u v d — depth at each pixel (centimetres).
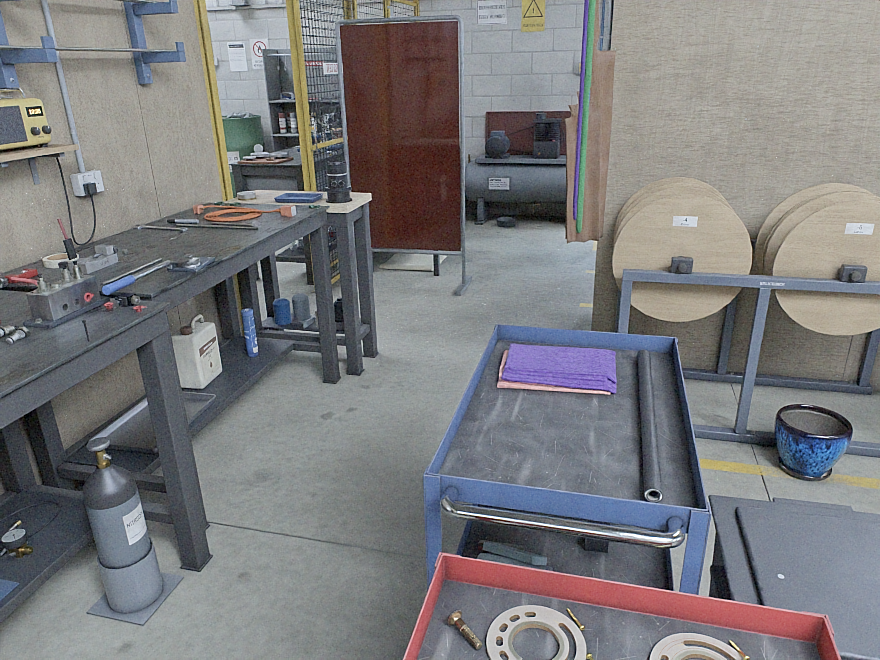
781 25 268.9
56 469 233.3
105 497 181.0
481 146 677.8
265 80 675.7
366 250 340.2
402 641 183.6
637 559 144.8
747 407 268.2
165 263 206.5
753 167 291.1
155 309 178.8
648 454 117.4
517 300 445.2
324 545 221.3
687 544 102.6
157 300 195.6
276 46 693.5
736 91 281.8
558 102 642.9
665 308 270.2
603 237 319.3
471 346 374.5
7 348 155.6
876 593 102.6
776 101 279.4
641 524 103.9
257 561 214.9
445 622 86.5
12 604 174.6
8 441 213.3
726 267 258.0
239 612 194.8
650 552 146.7
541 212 687.4
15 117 204.1
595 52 268.0
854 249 241.3
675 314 270.1
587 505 105.1
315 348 331.2
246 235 256.3
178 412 194.3
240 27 695.8
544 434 129.7
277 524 232.1
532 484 114.4
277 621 191.3
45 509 209.9
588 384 145.0
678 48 281.4
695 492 111.4
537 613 86.8
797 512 123.1
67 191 240.9
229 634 187.3
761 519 119.7
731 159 292.2
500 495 108.7
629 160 303.2
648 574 140.5
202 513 227.8
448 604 89.4
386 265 521.8
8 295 193.2
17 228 221.8
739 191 296.2
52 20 229.1
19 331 159.8
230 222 278.8
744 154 290.1
